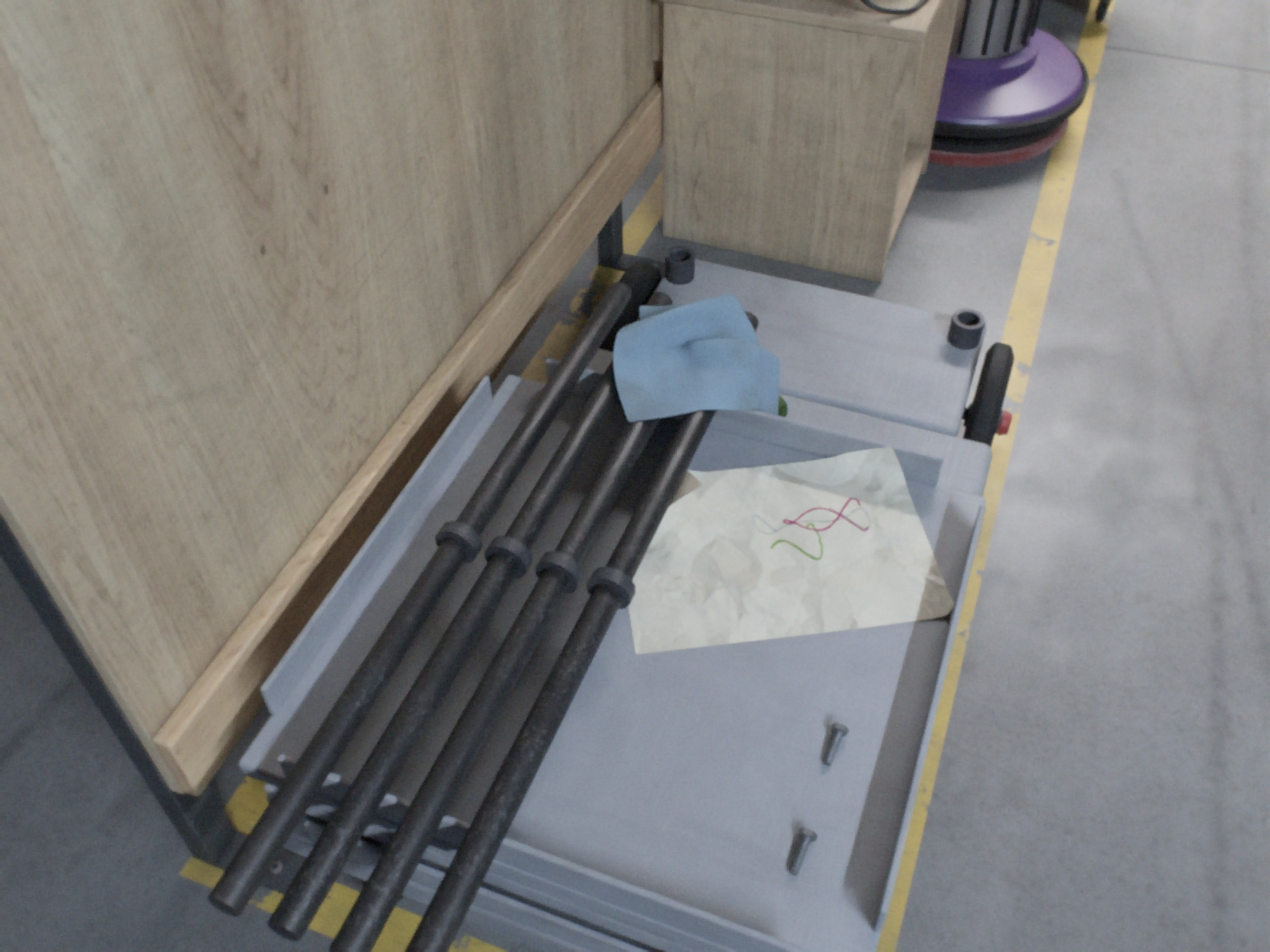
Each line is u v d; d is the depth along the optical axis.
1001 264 1.889
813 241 1.848
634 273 1.549
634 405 1.155
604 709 0.987
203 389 0.941
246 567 1.067
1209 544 1.473
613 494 1.083
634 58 1.679
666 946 0.912
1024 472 1.564
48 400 0.787
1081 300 1.822
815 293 1.563
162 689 0.993
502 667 0.941
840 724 0.960
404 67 1.102
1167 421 1.630
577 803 0.927
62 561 0.839
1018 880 1.169
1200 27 2.471
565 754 0.958
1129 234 1.945
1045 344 1.748
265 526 1.080
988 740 1.280
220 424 0.975
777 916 0.862
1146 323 1.781
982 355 1.732
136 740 1.006
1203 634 1.377
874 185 1.739
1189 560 1.455
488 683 0.931
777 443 1.203
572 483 1.171
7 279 0.728
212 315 0.928
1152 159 2.108
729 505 1.148
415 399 1.290
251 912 1.152
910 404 1.410
